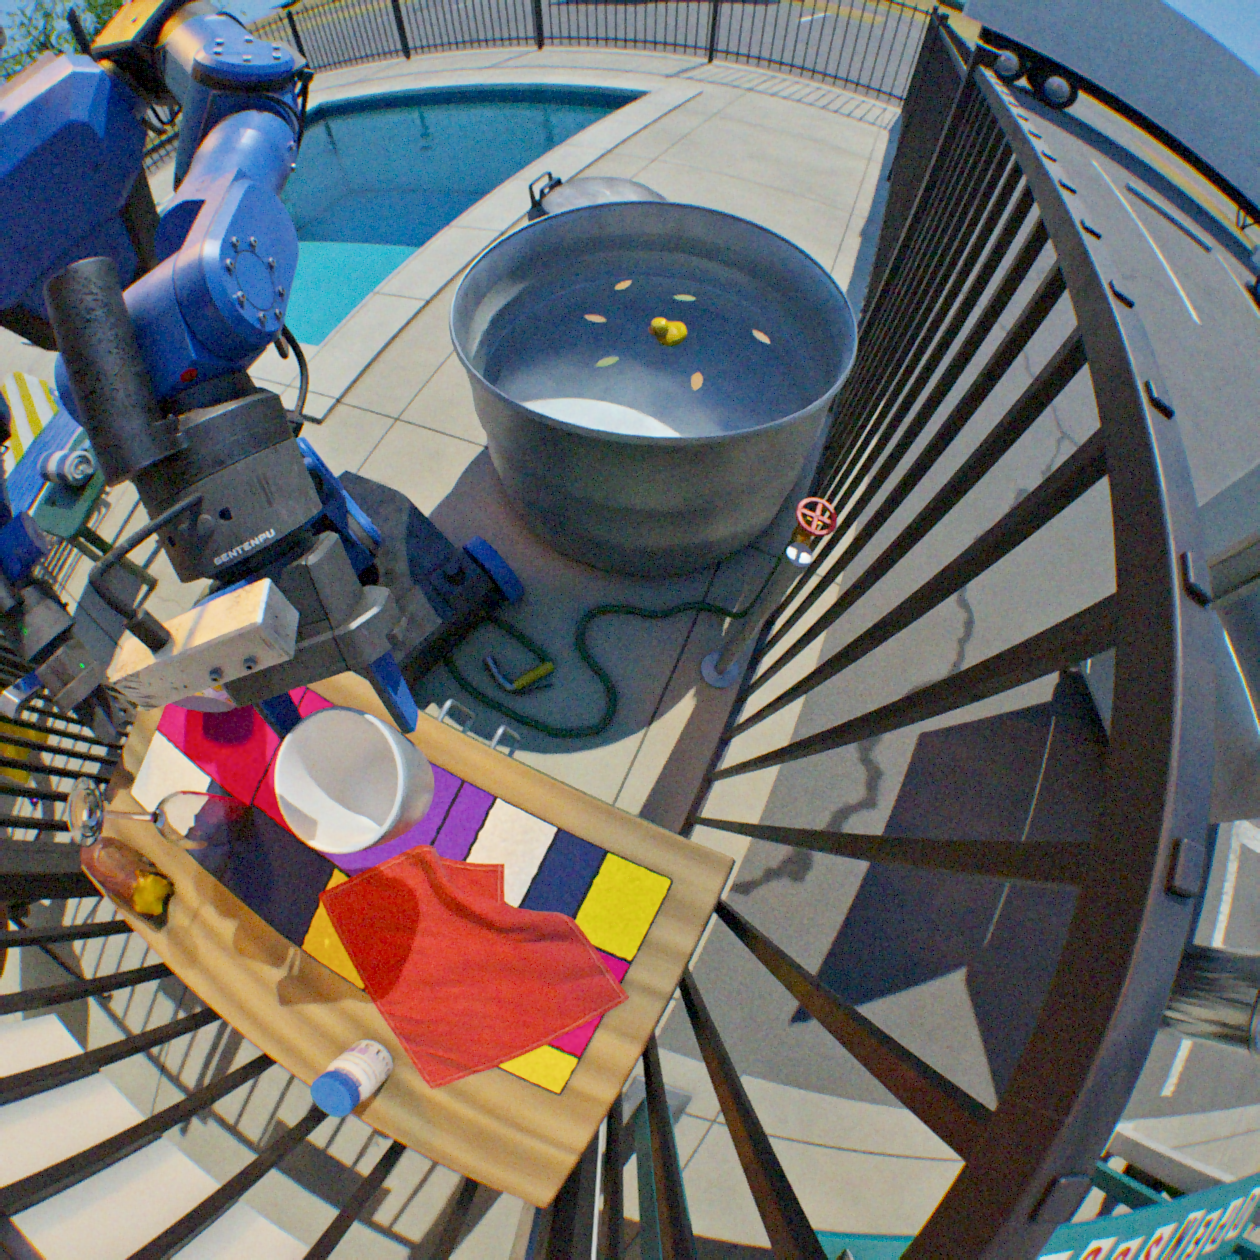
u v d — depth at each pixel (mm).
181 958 421
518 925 432
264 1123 907
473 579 1215
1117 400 160
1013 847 162
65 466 1029
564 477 1070
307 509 228
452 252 1969
